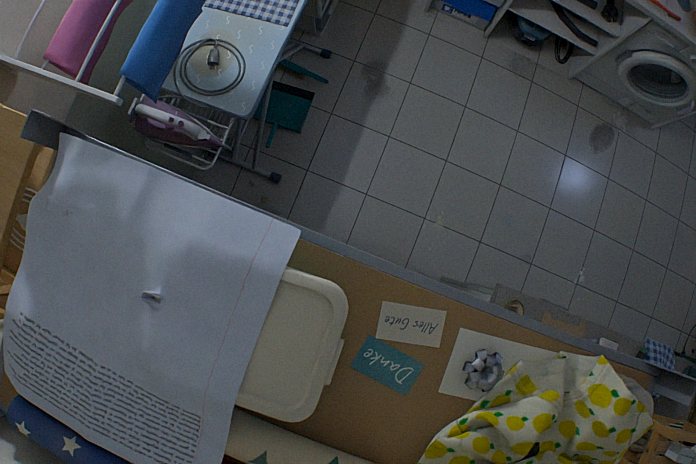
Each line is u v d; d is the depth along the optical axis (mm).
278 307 404
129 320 410
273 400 399
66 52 698
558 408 450
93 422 434
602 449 431
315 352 402
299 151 2232
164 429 432
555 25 1920
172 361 394
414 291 486
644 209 2214
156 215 414
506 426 439
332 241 490
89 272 437
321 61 2259
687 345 2165
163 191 421
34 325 433
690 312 2178
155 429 433
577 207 2215
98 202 416
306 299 405
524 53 2264
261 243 407
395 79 2253
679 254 2199
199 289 399
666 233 2206
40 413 447
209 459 432
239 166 2229
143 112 1212
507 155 2231
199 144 1321
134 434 435
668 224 2209
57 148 496
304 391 400
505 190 2221
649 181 2224
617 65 1908
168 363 394
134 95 1357
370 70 2256
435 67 2257
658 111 2057
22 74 813
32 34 787
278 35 1365
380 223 2212
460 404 479
